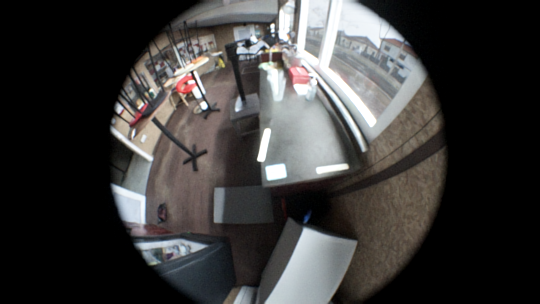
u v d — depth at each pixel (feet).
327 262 1.143
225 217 3.548
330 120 1.925
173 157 4.718
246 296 1.579
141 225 1.533
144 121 1.431
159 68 6.855
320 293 0.815
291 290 0.902
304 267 1.132
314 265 1.138
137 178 3.767
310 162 1.513
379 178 1.048
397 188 0.756
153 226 2.123
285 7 1.773
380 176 1.032
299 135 1.731
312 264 1.151
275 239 3.266
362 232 1.240
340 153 1.587
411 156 0.578
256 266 2.696
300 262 1.182
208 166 4.553
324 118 1.943
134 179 3.675
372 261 0.794
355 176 1.591
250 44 2.593
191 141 5.235
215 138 5.305
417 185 0.490
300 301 0.751
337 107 1.894
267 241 3.222
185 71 2.919
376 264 0.691
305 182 1.479
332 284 0.891
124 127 2.068
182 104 7.281
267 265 2.683
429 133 0.349
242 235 3.285
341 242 1.297
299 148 1.617
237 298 1.404
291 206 3.865
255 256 2.907
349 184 1.761
